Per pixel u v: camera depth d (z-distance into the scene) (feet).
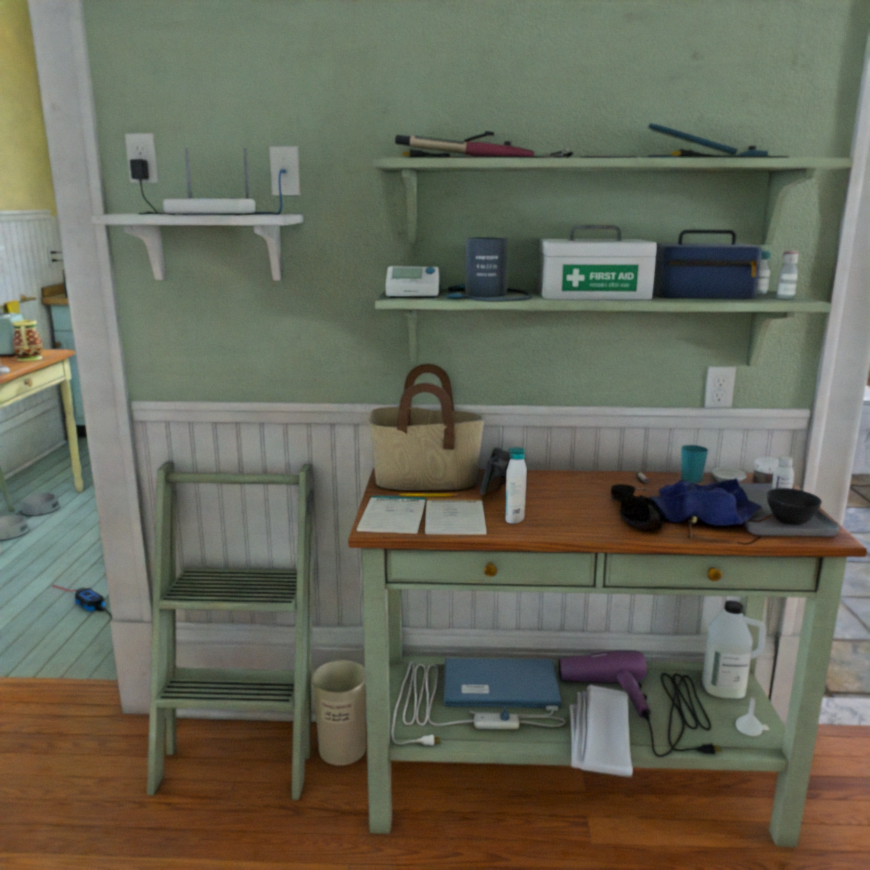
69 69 5.901
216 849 5.993
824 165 5.203
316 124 5.993
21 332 11.584
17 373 11.111
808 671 5.559
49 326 15.423
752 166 5.224
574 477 6.471
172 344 6.551
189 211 5.634
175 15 5.807
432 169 5.649
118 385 6.601
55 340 15.455
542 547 5.267
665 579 5.398
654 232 6.128
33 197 14.794
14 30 14.104
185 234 6.278
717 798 6.511
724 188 6.011
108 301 6.392
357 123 5.979
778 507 5.442
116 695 7.817
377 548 5.409
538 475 6.517
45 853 5.959
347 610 7.233
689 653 7.140
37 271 14.965
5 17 13.825
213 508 6.982
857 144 5.815
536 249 6.203
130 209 6.237
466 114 5.929
